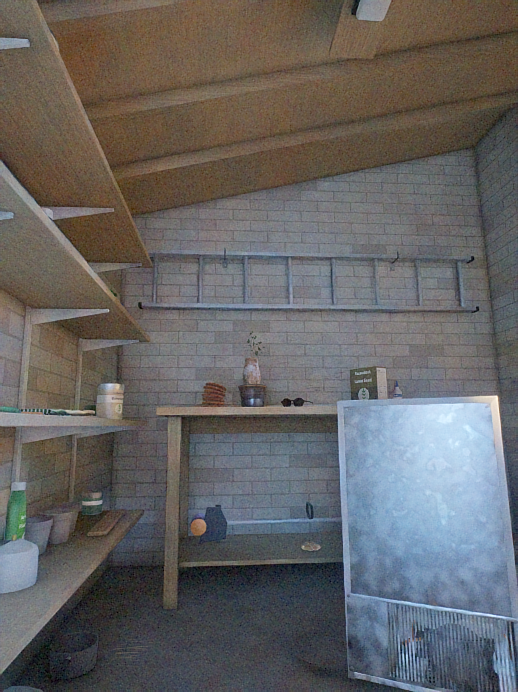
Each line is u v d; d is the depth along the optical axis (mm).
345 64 1970
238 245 2841
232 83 1911
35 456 1502
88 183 1359
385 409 1416
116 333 1831
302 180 2936
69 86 971
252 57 1827
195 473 2573
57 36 1522
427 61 2010
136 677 1376
